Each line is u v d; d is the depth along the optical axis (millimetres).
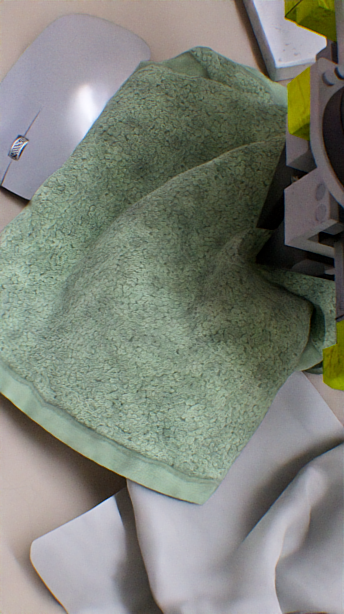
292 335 366
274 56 439
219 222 390
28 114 425
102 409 357
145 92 407
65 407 365
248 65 456
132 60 441
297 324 370
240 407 352
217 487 355
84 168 404
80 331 373
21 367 384
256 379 353
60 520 388
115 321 365
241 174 383
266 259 369
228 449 353
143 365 355
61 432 363
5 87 432
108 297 371
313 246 319
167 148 411
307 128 309
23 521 388
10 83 432
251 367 351
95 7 468
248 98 412
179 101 405
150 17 466
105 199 414
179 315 363
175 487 343
